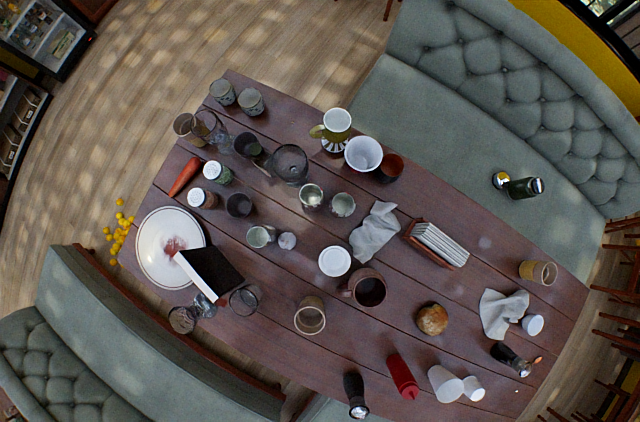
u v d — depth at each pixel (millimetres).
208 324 718
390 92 1114
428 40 945
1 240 1485
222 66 1575
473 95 1071
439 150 1094
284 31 1595
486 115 1111
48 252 1073
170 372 1028
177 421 989
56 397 722
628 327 1387
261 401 1136
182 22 1619
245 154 743
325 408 1009
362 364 707
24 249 1478
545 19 1090
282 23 1602
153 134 1540
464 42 896
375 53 1576
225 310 721
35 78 1528
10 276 1456
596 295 1428
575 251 1043
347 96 1550
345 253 685
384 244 735
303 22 1601
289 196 747
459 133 1102
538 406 1358
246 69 1571
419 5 835
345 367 706
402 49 1065
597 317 1411
